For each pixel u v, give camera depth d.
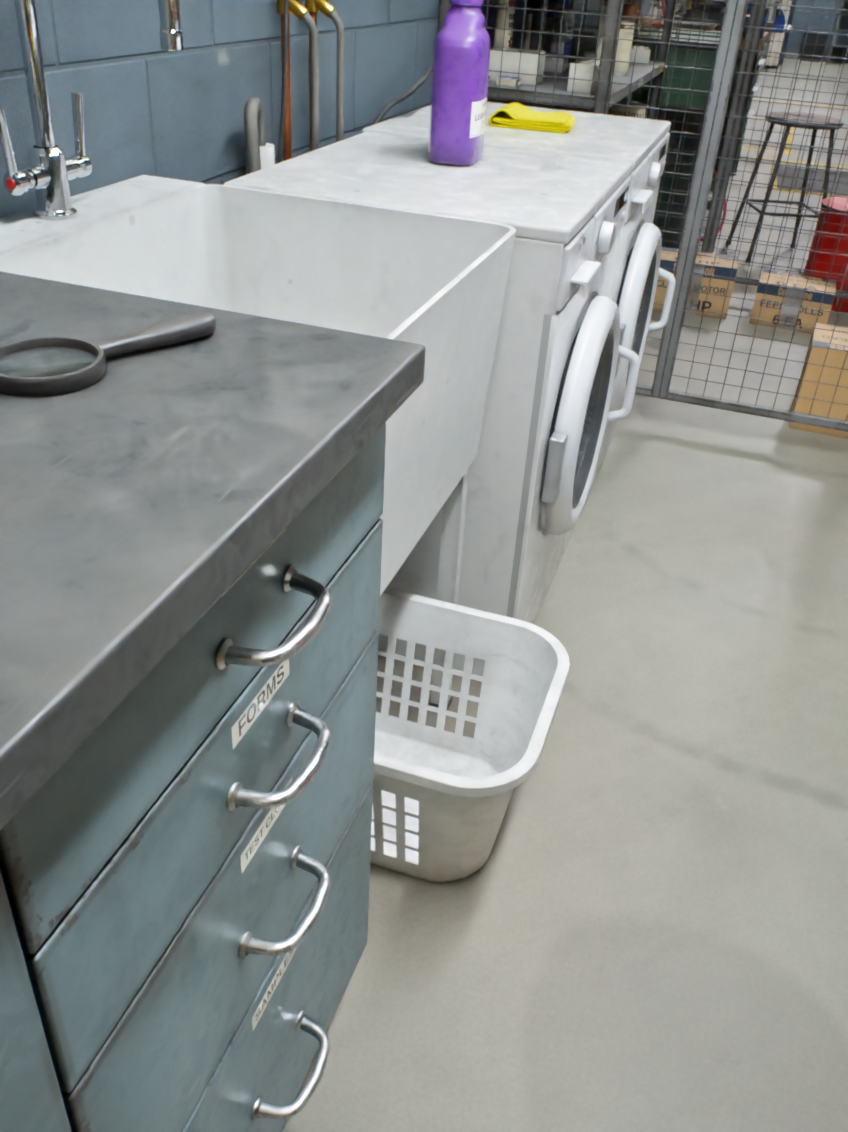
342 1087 1.175
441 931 1.369
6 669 0.423
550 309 1.430
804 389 2.870
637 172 1.928
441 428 1.205
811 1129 1.164
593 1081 1.199
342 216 1.396
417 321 0.982
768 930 1.401
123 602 0.469
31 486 0.560
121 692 0.455
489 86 2.662
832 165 6.989
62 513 0.537
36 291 0.855
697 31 4.236
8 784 0.387
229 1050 0.809
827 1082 1.214
